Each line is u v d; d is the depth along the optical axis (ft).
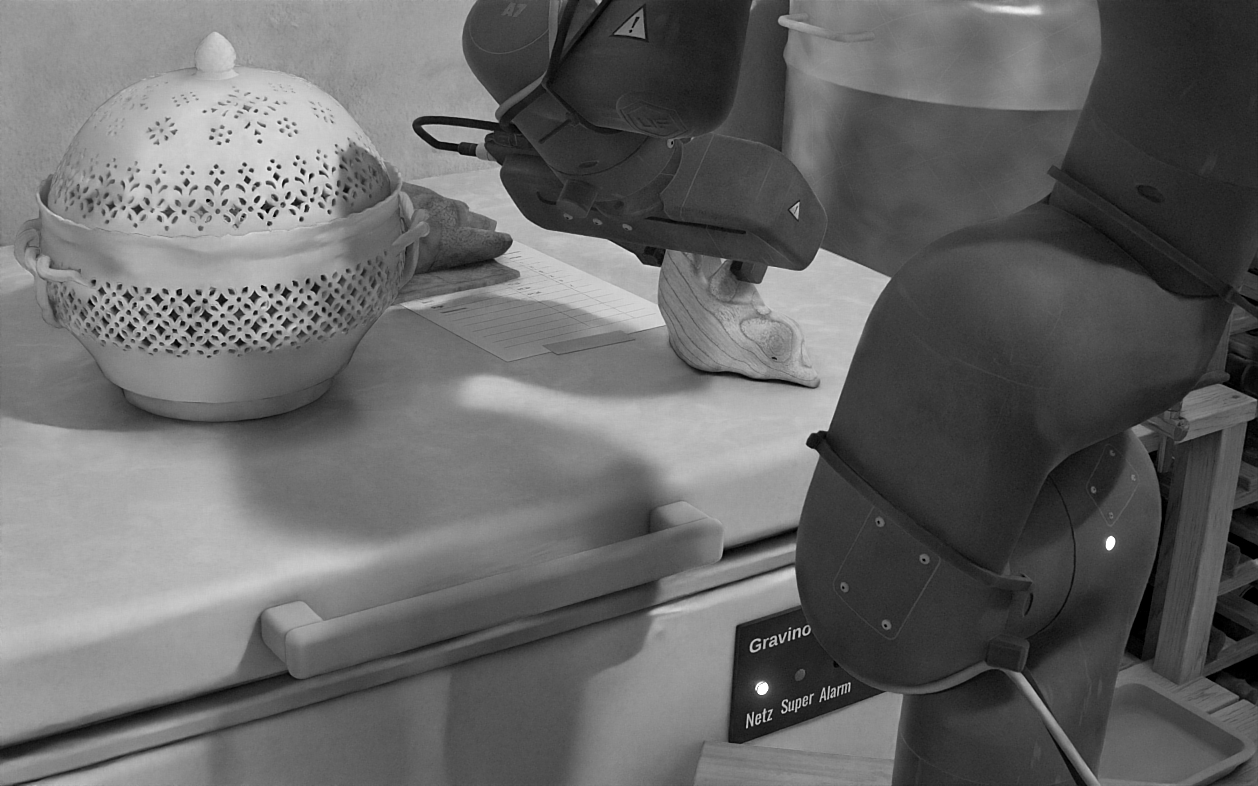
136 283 3.442
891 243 5.589
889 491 2.372
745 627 3.766
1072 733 2.691
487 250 4.490
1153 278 2.310
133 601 3.018
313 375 3.699
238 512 3.327
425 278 4.474
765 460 3.653
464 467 3.533
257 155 3.465
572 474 3.518
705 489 3.582
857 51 5.467
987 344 2.218
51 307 3.590
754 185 3.530
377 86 5.537
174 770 3.142
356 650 3.089
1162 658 6.477
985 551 2.325
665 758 3.789
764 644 3.814
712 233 3.676
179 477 3.453
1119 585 2.640
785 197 3.554
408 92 5.603
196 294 3.440
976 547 2.325
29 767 2.980
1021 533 2.460
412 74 5.591
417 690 3.380
